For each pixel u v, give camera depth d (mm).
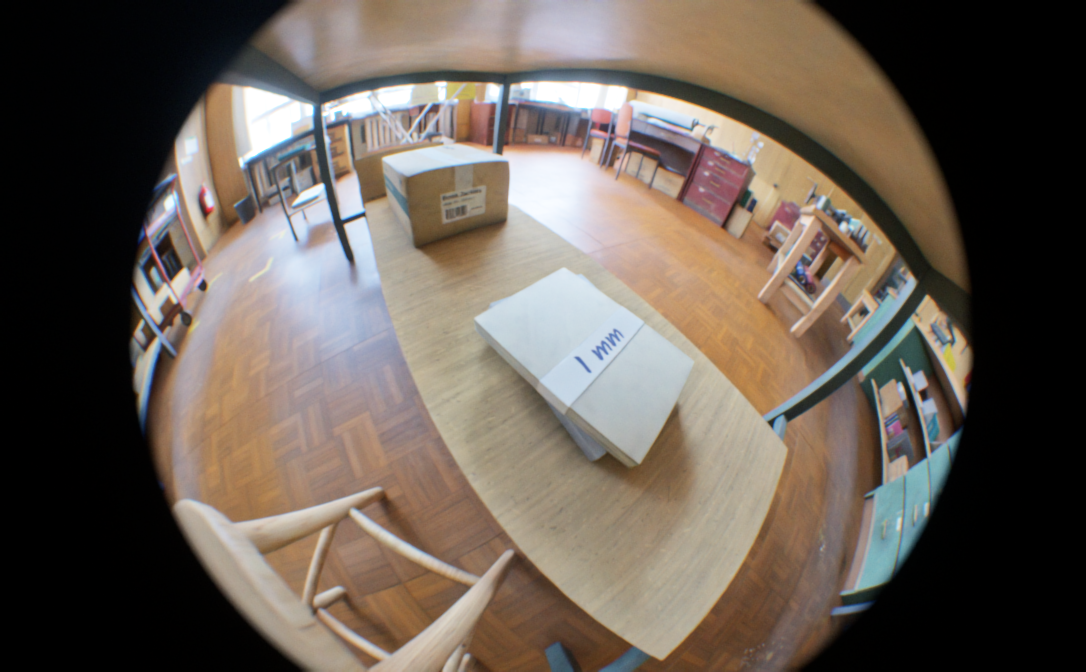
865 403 779
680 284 1041
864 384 861
